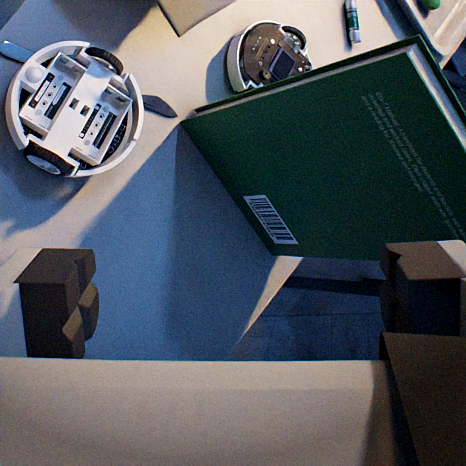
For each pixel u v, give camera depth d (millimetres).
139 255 379
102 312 352
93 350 341
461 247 90
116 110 387
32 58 345
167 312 379
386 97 280
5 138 347
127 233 378
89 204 368
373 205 331
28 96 351
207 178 431
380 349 56
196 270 402
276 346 1325
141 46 428
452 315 80
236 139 390
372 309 1557
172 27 452
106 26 415
